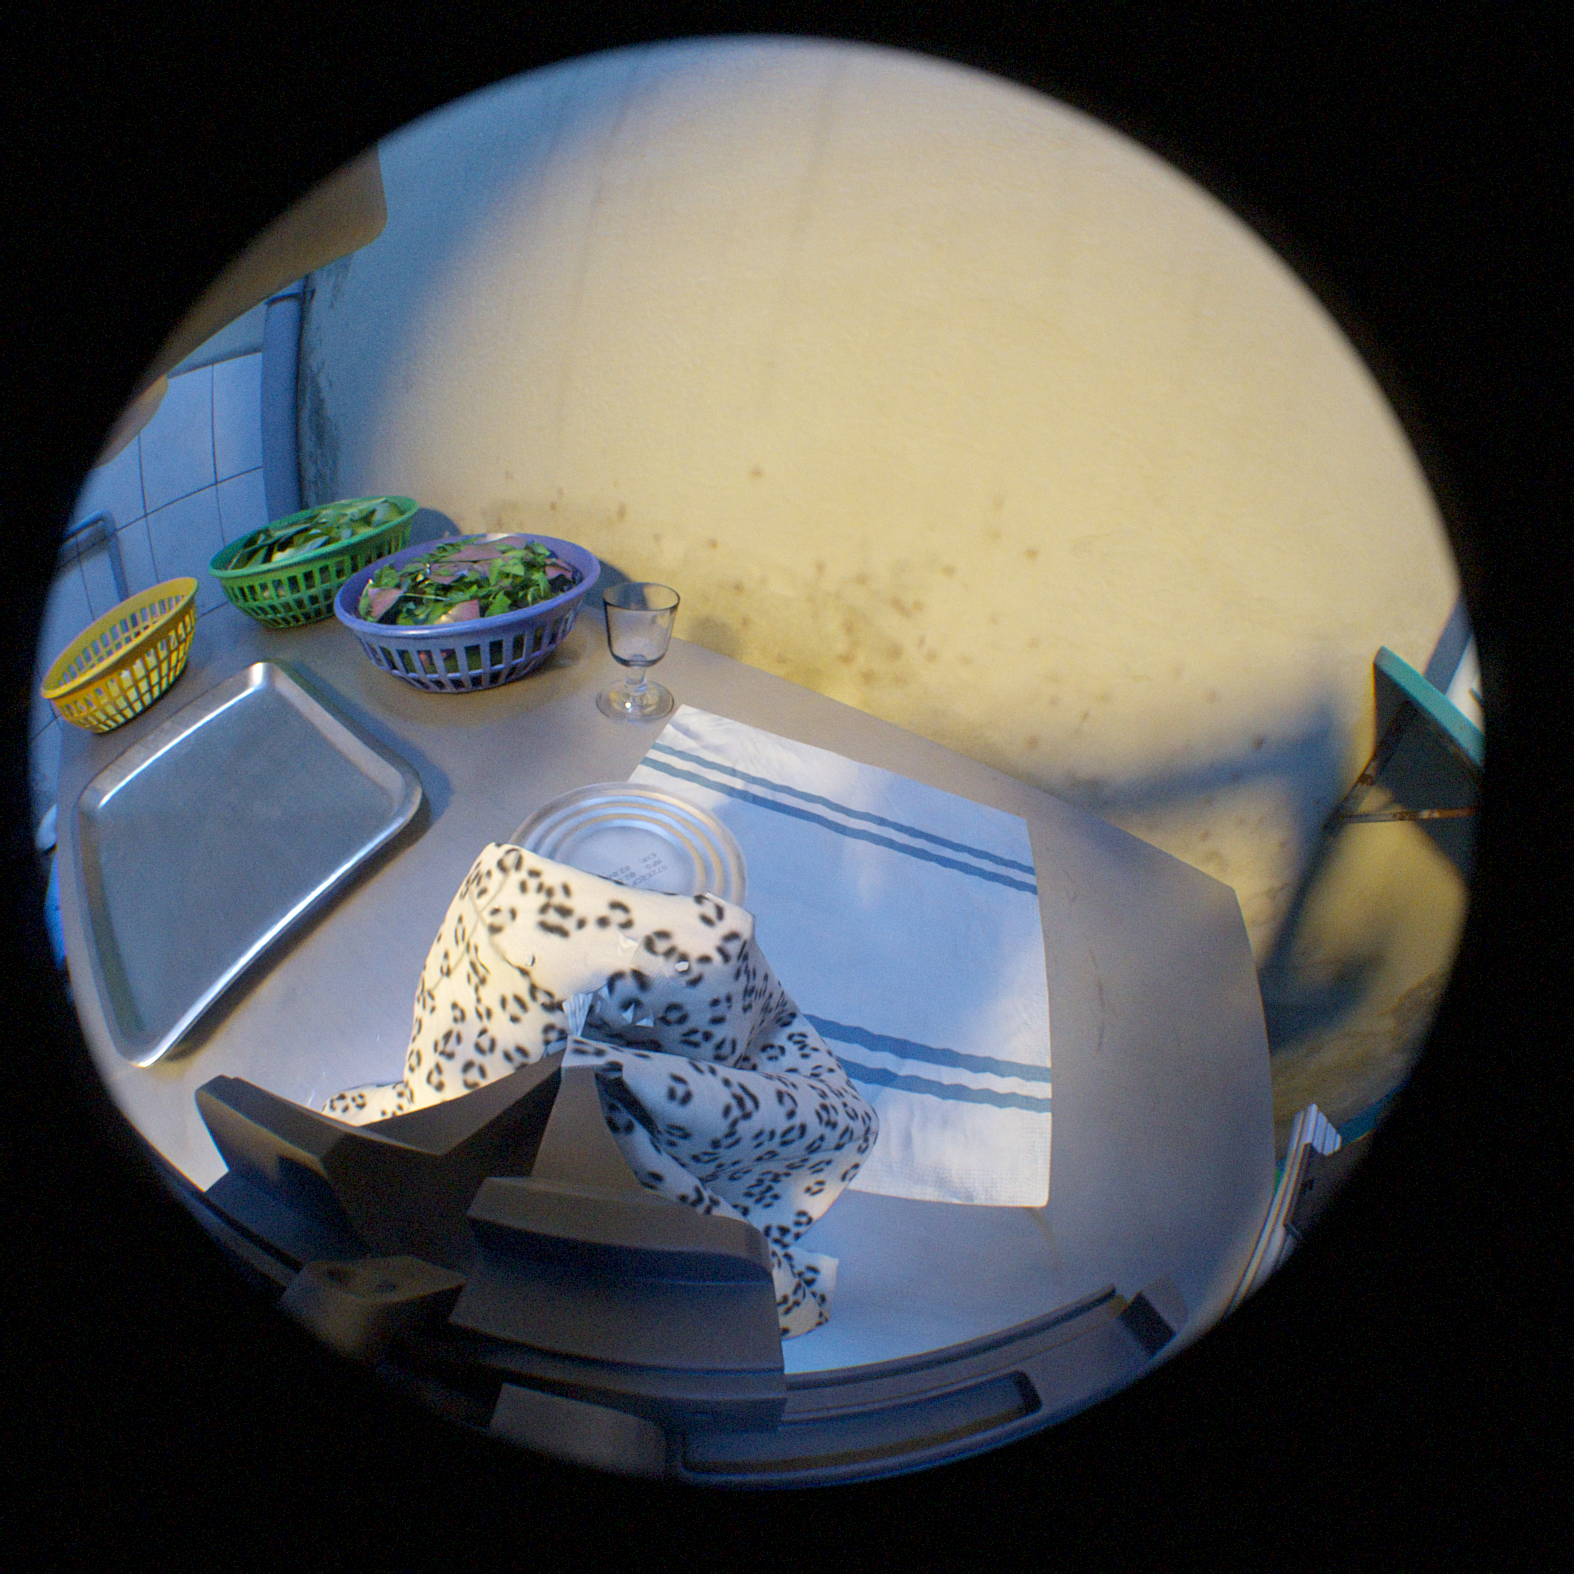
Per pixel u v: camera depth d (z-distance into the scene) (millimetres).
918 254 237
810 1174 140
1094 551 308
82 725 174
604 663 435
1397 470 109
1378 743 218
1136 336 202
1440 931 184
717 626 493
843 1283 126
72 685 143
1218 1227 113
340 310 440
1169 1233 122
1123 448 257
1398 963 243
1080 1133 179
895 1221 149
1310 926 323
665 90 167
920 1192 159
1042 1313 104
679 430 398
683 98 174
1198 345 179
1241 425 194
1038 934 280
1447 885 173
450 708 351
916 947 263
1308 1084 386
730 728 390
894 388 310
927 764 402
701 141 211
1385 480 124
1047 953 271
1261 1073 192
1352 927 286
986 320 250
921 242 229
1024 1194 155
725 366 349
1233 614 269
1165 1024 231
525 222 302
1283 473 191
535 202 283
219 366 403
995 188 174
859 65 115
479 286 365
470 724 341
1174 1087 195
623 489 454
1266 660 267
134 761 202
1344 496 162
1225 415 198
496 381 435
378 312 424
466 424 483
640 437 416
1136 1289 100
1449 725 102
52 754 307
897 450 337
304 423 627
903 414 319
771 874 287
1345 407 121
